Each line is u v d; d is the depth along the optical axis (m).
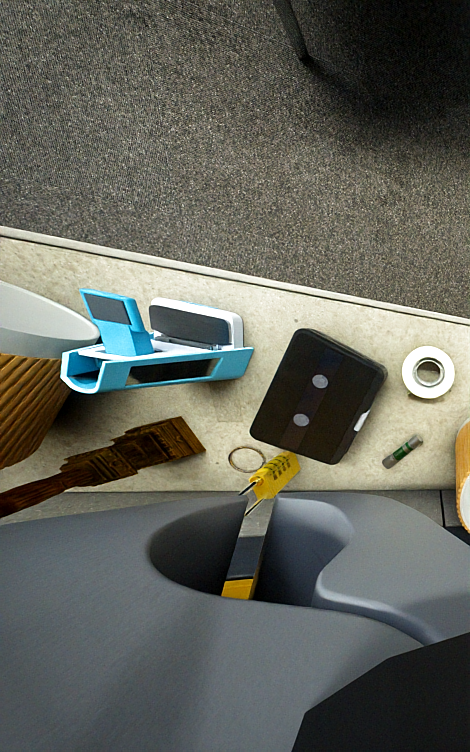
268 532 0.065
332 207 0.712
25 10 0.499
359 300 0.208
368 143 0.688
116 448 0.163
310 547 0.052
